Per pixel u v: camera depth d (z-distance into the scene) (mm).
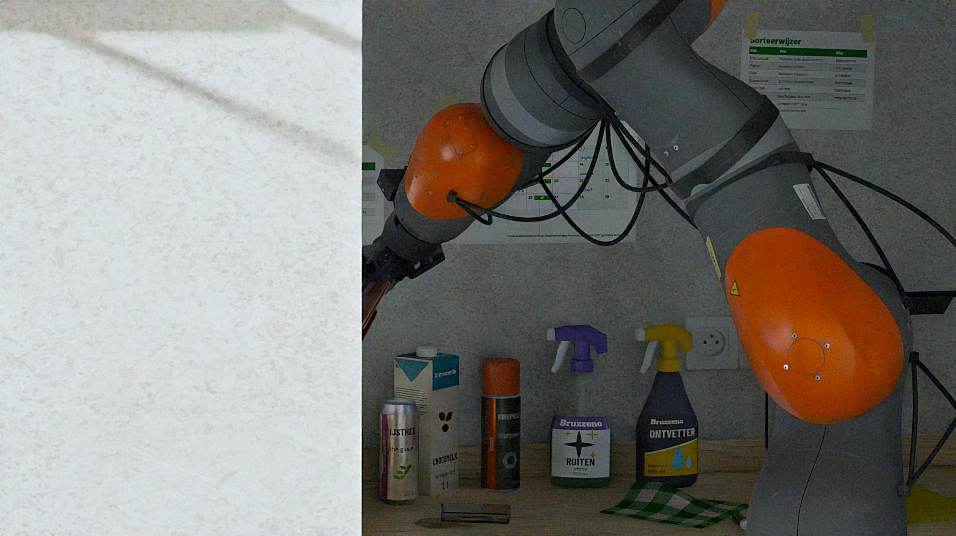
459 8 3278
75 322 1066
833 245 2311
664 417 3282
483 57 3292
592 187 3341
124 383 1073
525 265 3340
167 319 1073
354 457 1096
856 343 2263
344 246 1082
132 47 1055
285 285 1080
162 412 1078
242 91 1066
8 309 1060
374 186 3288
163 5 1055
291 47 1067
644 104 2345
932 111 3413
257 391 1084
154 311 1071
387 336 3319
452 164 2643
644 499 3172
